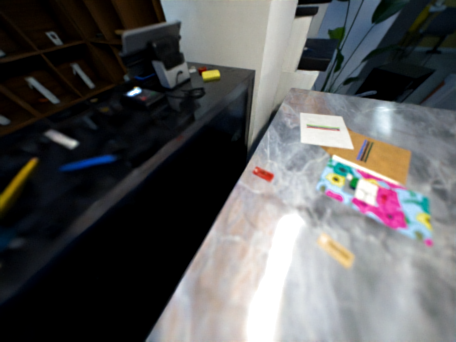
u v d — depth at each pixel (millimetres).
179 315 277
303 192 421
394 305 265
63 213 237
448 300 264
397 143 515
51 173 298
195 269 322
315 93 788
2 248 208
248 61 584
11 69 1059
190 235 711
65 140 366
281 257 324
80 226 231
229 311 276
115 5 743
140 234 373
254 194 429
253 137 936
